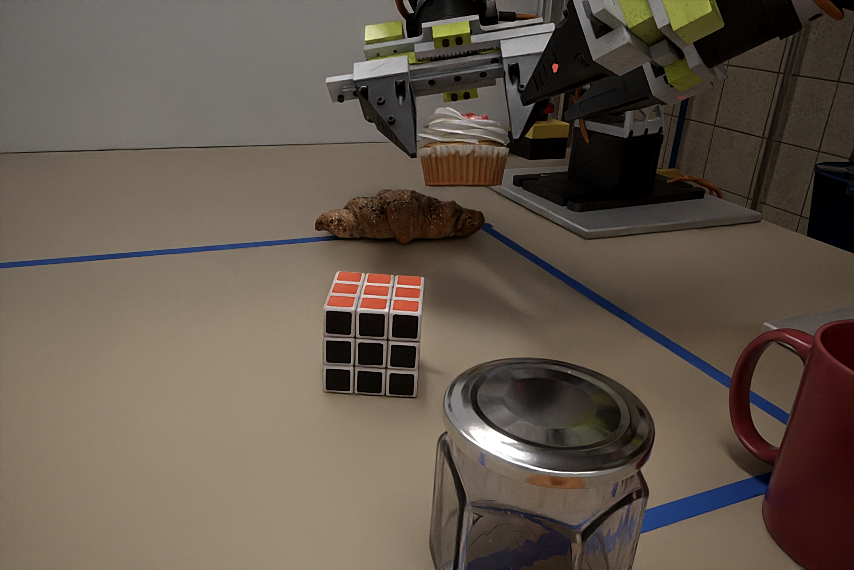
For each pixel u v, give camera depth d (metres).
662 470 0.374
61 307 0.505
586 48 0.375
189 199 0.765
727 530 0.334
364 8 1.021
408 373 0.416
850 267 0.699
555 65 0.401
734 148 2.371
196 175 0.857
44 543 0.299
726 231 0.785
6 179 0.790
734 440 0.404
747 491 0.361
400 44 0.544
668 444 0.396
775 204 2.257
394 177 0.911
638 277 0.635
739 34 0.385
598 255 0.683
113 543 0.301
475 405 0.262
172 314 0.506
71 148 0.927
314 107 1.045
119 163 0.886
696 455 0.388
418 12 0.572
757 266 0.683
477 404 0.263
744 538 0.330
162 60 0.934
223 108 0.990
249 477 0.347
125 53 0.912
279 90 1.014
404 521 0.325
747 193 2.346
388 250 0.658
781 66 2.179
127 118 0.942
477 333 0.510
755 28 0.381
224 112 0.993
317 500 0.335
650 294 0.600
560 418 0.257
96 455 0.355
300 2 0.980
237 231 0.679
